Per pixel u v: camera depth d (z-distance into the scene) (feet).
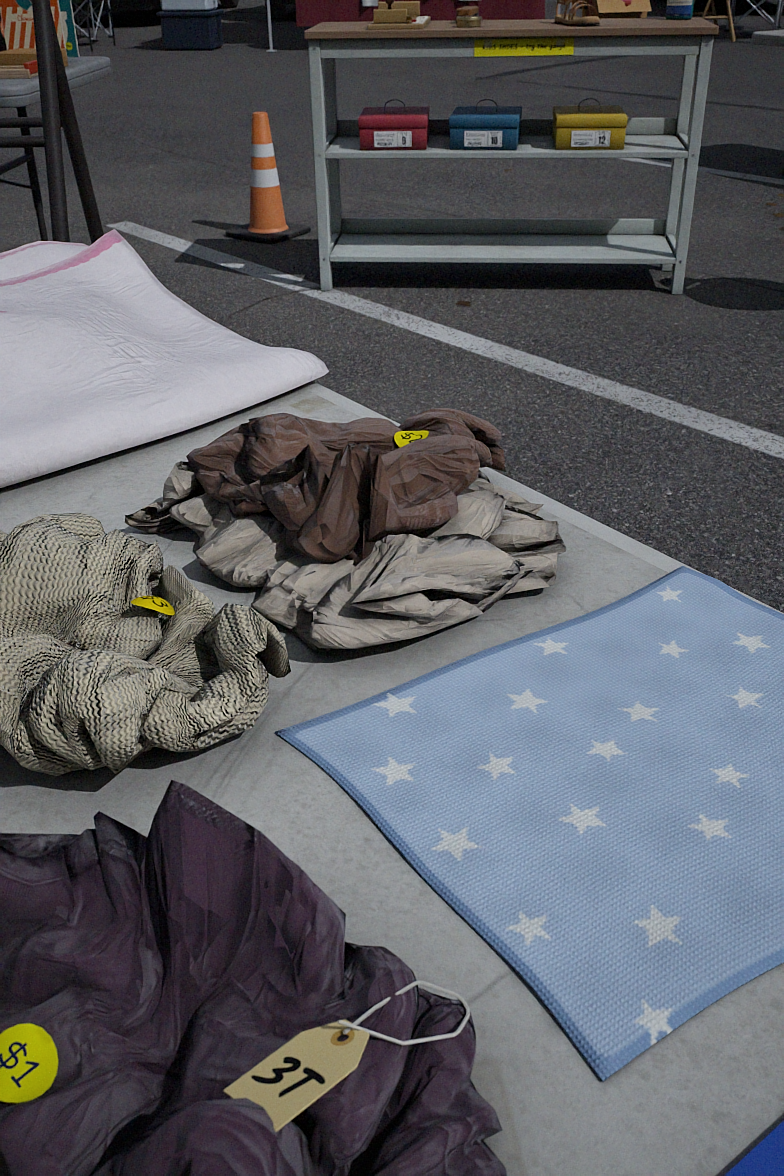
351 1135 1.006
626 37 10.741
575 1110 1.141
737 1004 1.249
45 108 4.467
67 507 2.363
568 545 2.180
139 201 16.625
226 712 1.562
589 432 8.768
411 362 10.254
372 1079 1.047
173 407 2.646
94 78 10.585
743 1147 1.103
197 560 2.154
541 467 8.218
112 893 1.254
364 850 1.468
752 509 7.572
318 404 2.851
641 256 11.863
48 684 1.489
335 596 1.909
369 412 2.798
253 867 1.166
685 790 1.554
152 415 2.606
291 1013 1.150
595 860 1.441
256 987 1.196
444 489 2.067
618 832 1.485
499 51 10.907
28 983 1.197
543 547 2.071
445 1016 1.147
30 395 2.610
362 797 1.549
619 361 10.178
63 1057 1.071
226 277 12.886
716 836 1.475
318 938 1.167
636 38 10.737
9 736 1.504
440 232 12.885
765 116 22.768
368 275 12.853
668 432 8.741
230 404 2.751
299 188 17.253
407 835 1.482
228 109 25.059
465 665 1.823
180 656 1.735
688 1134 1.116
